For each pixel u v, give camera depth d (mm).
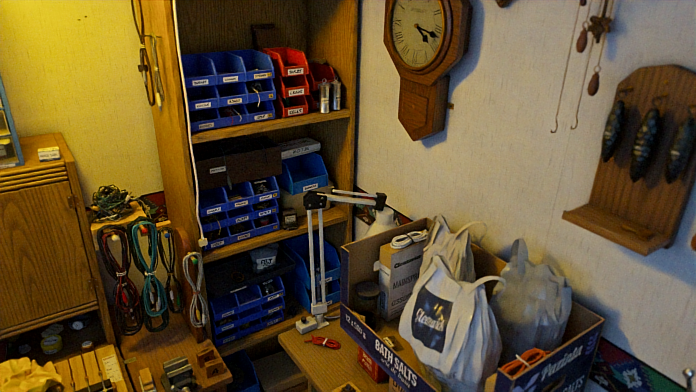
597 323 1046
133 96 1586
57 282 1367
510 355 1176
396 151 1582
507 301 1163
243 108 1514
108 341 1518
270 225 1701
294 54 1595
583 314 1096
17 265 1293
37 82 1425
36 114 1453
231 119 1479
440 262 1126
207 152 1639
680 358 979
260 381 2036
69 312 1416
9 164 1221
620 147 958
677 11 849
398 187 1616
